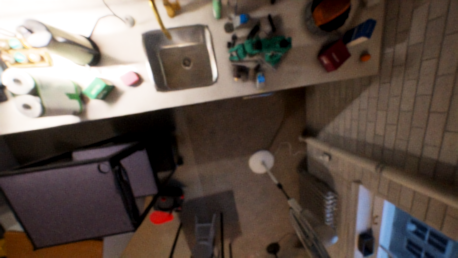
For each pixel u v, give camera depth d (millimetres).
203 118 1823
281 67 902
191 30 824
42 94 633
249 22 777
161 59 974
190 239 2235
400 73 898
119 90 838
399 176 907
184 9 779
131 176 1213
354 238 1453
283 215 2313
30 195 785
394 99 951
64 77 756
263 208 2241
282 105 1890
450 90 718
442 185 752
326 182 1781
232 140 1931
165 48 962
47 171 764
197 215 2147
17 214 802
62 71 787
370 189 1226
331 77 949
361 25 787
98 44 776
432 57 757
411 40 824
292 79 926
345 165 1445
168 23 786
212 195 2094
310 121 1888
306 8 839
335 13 687
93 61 779
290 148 2048
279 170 2113
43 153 1724
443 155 778
